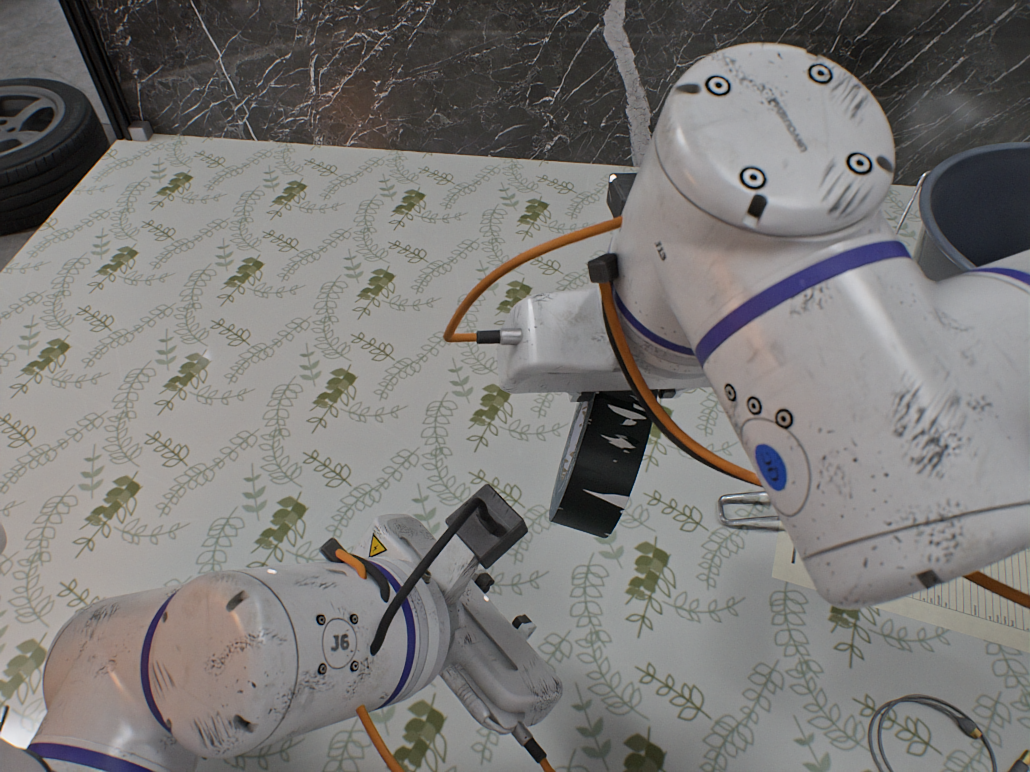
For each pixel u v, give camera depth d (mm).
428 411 1021
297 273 1209
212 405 1036
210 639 437
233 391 1052
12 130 2602
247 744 423
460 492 937
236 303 1167
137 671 480
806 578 852
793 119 330
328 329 1126
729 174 318
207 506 932
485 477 950
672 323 404
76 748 464
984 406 300
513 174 1371
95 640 515
